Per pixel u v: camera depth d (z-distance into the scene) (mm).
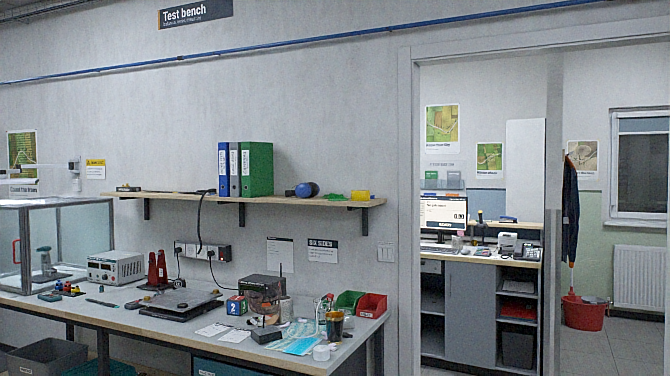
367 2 2327
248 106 2683
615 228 4627
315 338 1931
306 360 1736
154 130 3029
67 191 3460
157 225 3054
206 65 2810
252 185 2406
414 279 2288
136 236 3148
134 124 3110
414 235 2279
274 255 2641
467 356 3376
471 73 5186
